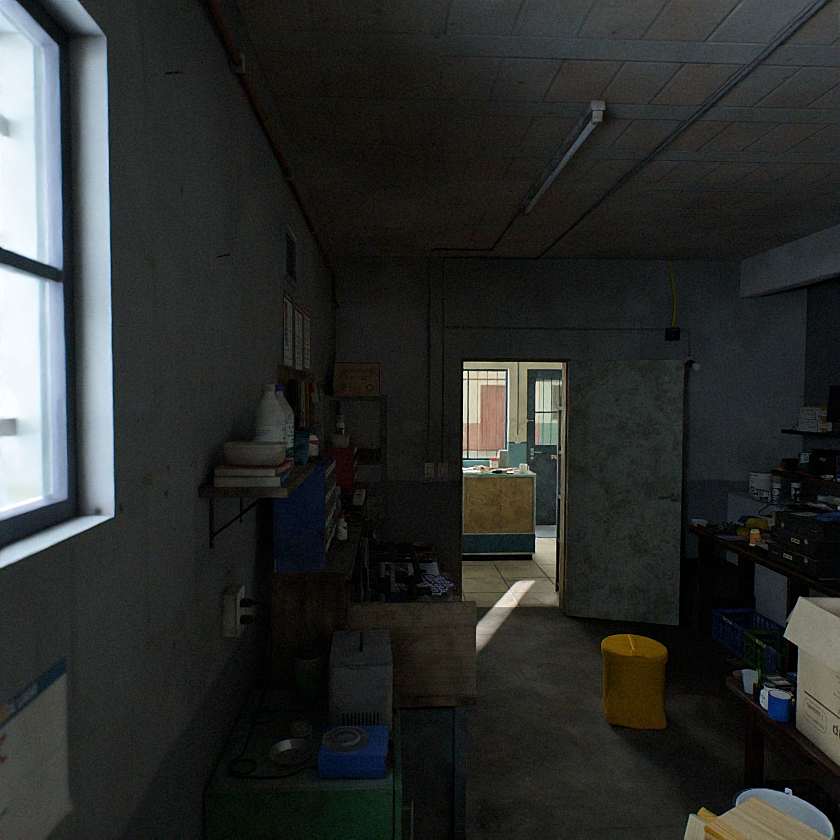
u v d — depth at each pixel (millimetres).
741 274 5047
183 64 1288
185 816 1308
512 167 2983
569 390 4991
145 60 1088
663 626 4856
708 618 4689
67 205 928
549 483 8515
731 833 1700
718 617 4808
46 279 888
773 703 2411
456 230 4139
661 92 2237
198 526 1395
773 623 4367
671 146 2724
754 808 1803
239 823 1423
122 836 999
